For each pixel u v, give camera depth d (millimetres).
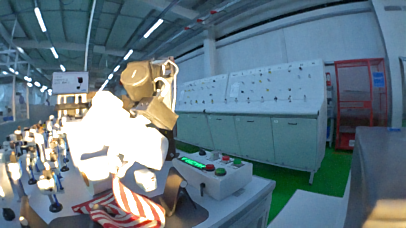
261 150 2136
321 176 1787
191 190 402
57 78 1581
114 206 287
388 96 2007
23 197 132
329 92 3189
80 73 1805
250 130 2176
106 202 311
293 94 2085
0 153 216
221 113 2526
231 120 2388
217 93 3330
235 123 2347
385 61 1902
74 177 414
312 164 1581
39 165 436
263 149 2103
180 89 4537
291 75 2169
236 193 366
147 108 259
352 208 80
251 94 2671
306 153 1616
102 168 348
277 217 254
